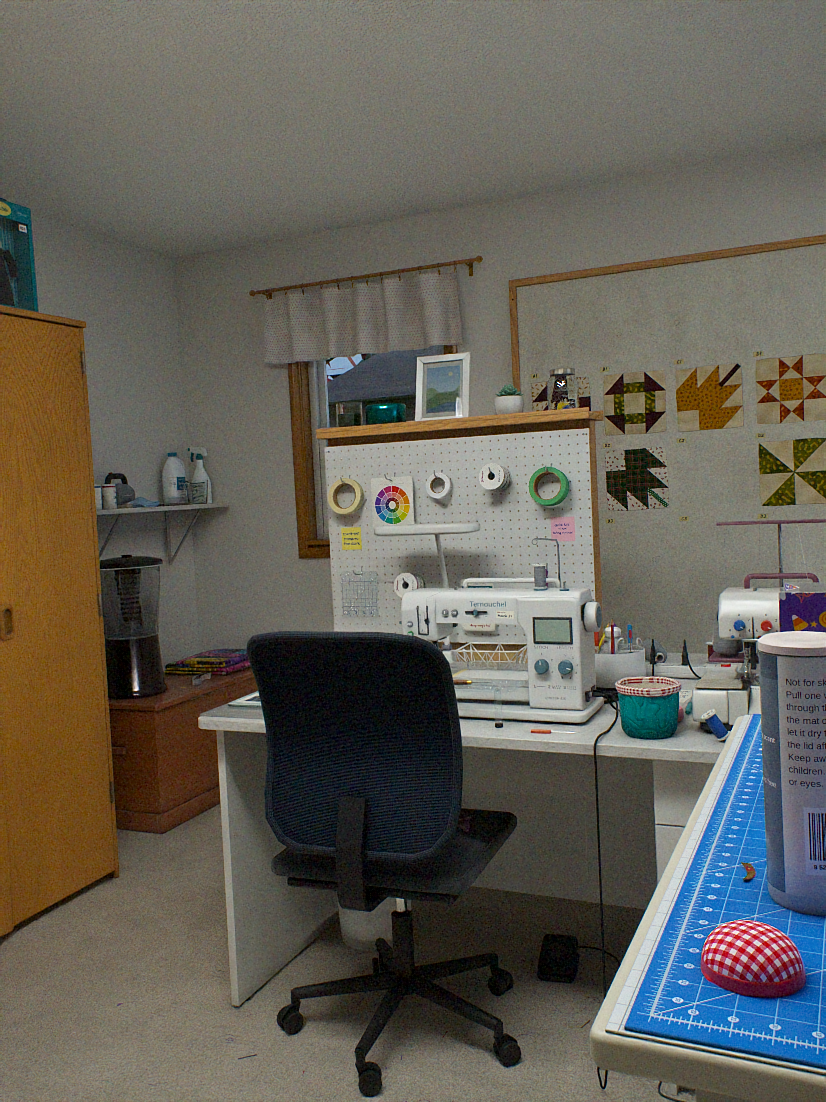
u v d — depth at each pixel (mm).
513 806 2916
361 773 2148
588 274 3918
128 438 4427
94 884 3358
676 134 3412
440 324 4148
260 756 2605
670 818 2016
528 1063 2206
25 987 2676
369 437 3023
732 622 2047
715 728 1983
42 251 3991
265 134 3207
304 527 4559
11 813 2990
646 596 3918
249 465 4669
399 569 2985
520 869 2921
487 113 3123
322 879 2197
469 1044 2290
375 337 4309
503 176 3765
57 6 2341
